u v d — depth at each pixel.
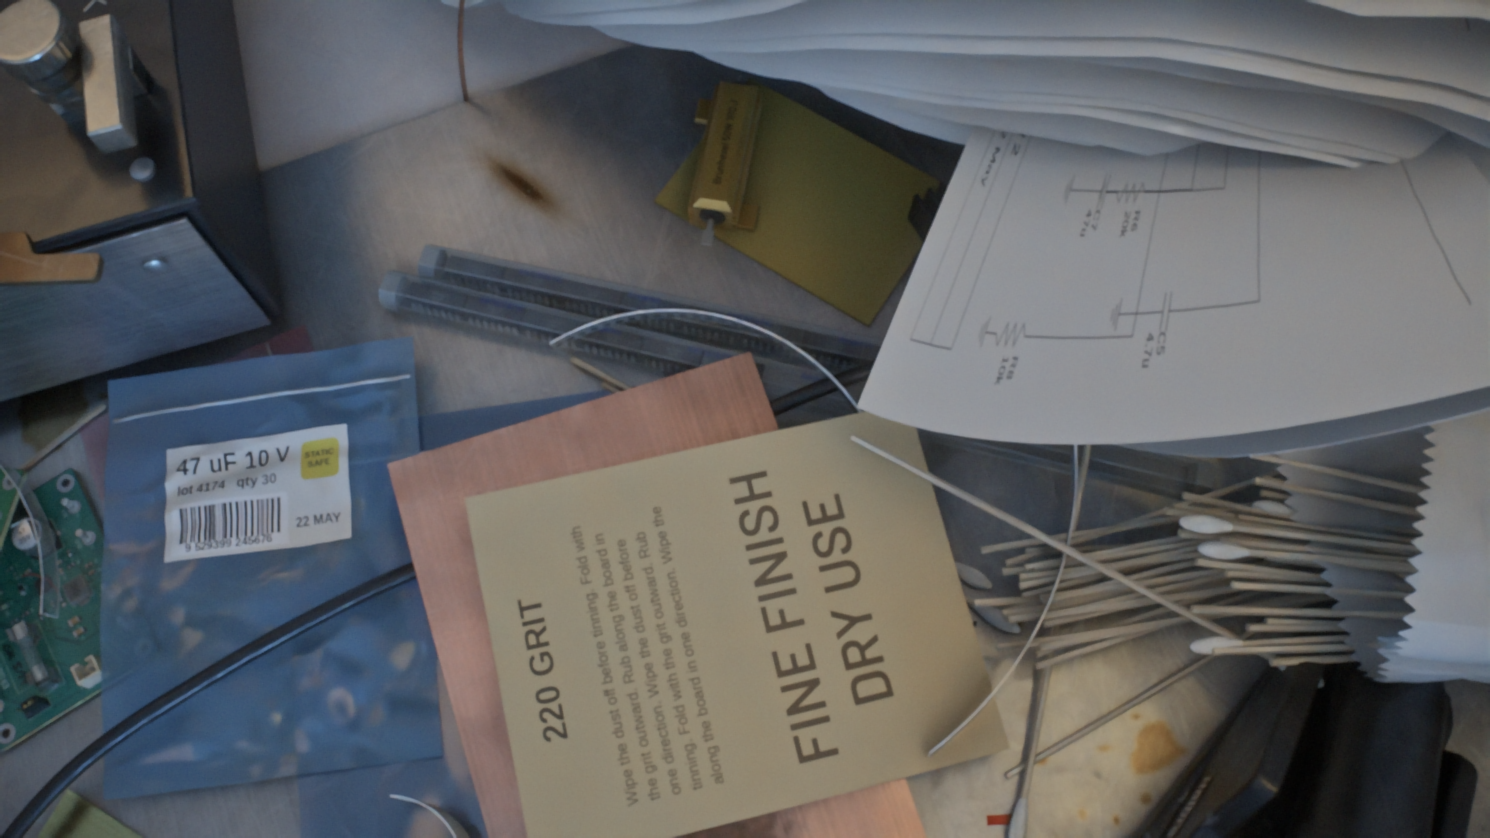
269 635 0.348
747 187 0.423
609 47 0.447
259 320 0.388
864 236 0.417
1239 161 0.303
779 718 0.344
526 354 0.401
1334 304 0.260
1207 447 0.276
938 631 0.355
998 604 0.359
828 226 0.418
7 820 0.345
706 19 0.333
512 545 0.355
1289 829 0.291
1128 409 0.279
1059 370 0.300
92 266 0.312
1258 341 0.266
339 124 0.435
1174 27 0.279
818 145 0.429
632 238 0.417
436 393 0.396
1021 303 0.318
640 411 0.377
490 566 0.353
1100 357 0.294
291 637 0.350
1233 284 0.281
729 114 0.416
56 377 0.380
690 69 0.442
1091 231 0.316
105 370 0.385
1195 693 0.363
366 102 0.438
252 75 0.442
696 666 0.348
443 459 0.369
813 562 0.360
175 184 0.326
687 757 0.338
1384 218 0.268
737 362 0.384
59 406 0.393
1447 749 0.357
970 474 0.388
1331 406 0.243
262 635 0.349
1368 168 0.281
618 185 0.424
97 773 0.351
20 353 0.361
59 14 0.308
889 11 0.313
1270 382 0.257
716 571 0.357
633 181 0.425
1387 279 0.255
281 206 0.421
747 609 0.354
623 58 0.444
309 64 0.444
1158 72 0.301
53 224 0.322
